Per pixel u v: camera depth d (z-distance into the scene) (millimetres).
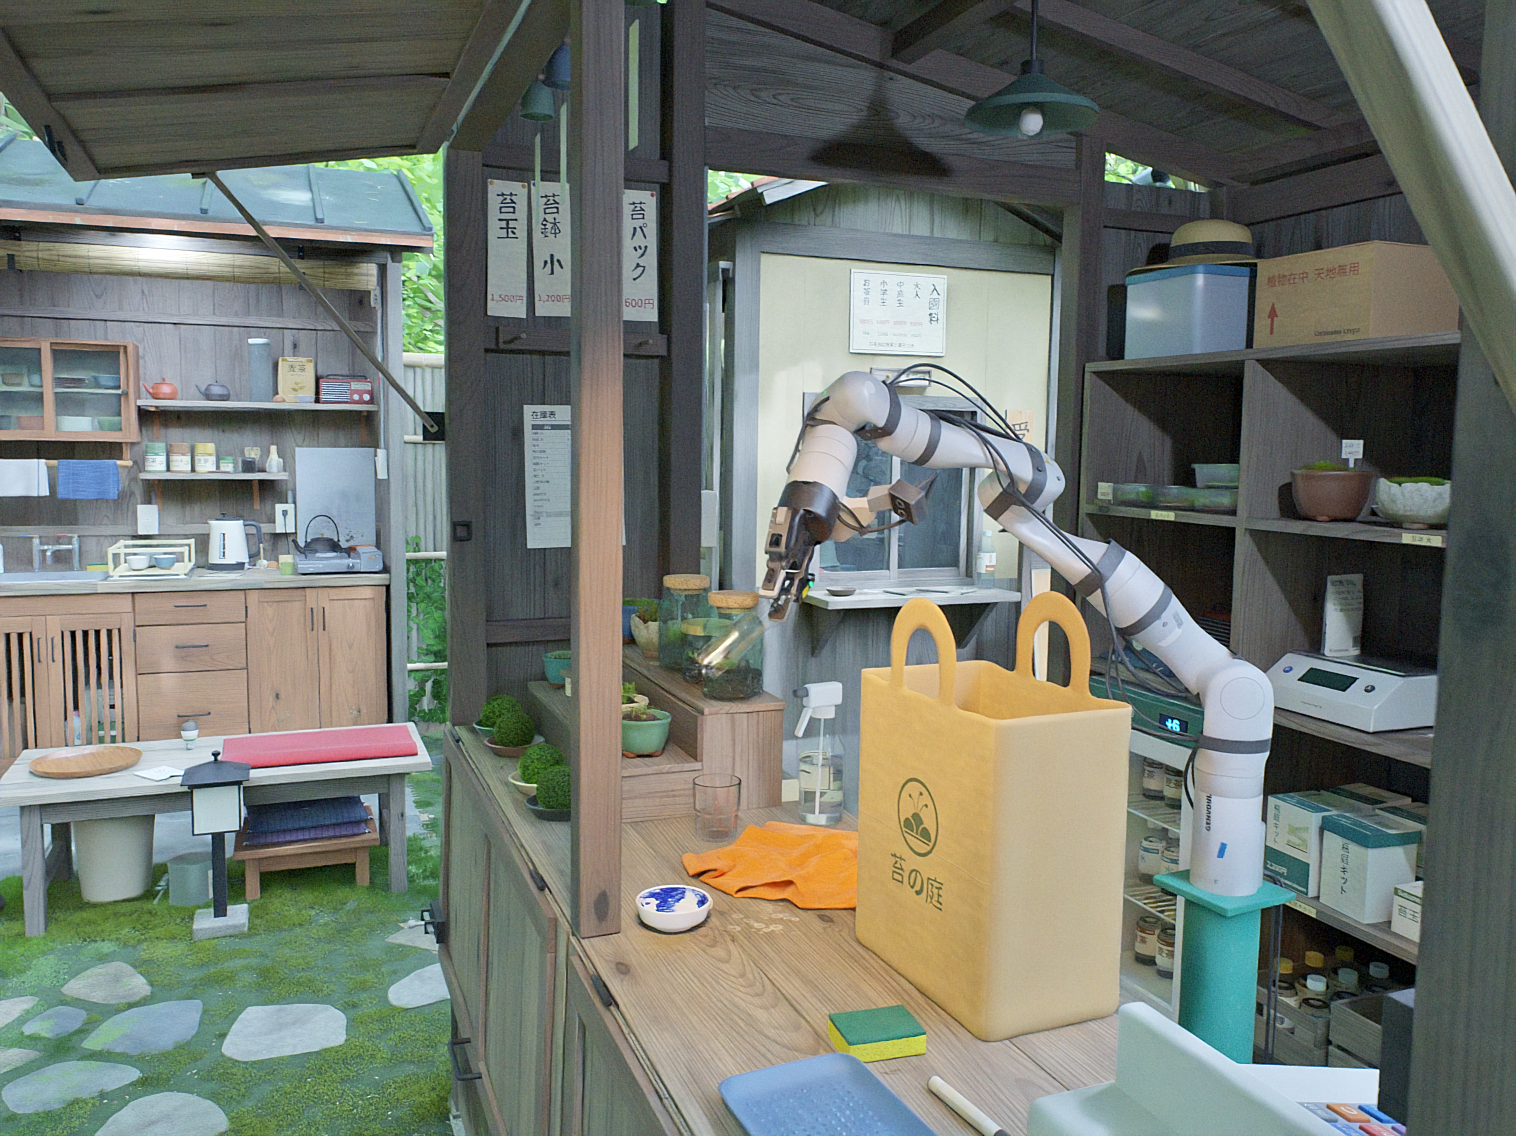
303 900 3603
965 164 2740
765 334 4028
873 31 2624
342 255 4740
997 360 4377
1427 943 350
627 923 1436
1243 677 1657
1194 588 3049
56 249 4276
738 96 2547
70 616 4567
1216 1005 1701
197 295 5085
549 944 1456
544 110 2002
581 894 1380
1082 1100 779
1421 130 257
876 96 2666
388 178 5322
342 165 14398
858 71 2644
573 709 1389
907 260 4184
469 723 2430
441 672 5691
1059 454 2962
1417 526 2123
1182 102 2877
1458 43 2329
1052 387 4454
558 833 1758
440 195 11641
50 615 4545
